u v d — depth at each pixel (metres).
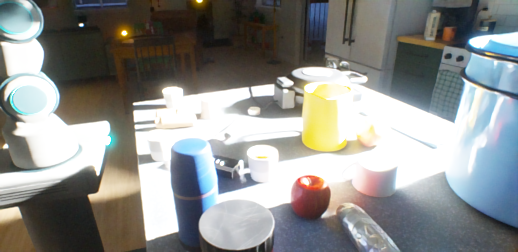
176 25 4.780
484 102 0.517
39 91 0.731
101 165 0.871
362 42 2.755
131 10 7.508
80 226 0.892
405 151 0.791
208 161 0.454
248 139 0.876
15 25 0.670
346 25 2.919
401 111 1.009
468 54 1.988
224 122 0.989
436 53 2.243
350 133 0.894
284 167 0.737
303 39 5.265
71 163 0.804
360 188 0.638
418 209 0.588
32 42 0.715
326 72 1.051
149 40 2.987
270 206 0.608
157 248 0.516
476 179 0.555
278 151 0.808
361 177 0.630
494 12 2.404
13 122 0.736
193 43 3.510
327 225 0.556
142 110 1.105
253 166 0.666
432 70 2.297
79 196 0.878
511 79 0.470
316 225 0.557
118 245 1.746
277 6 6.108
